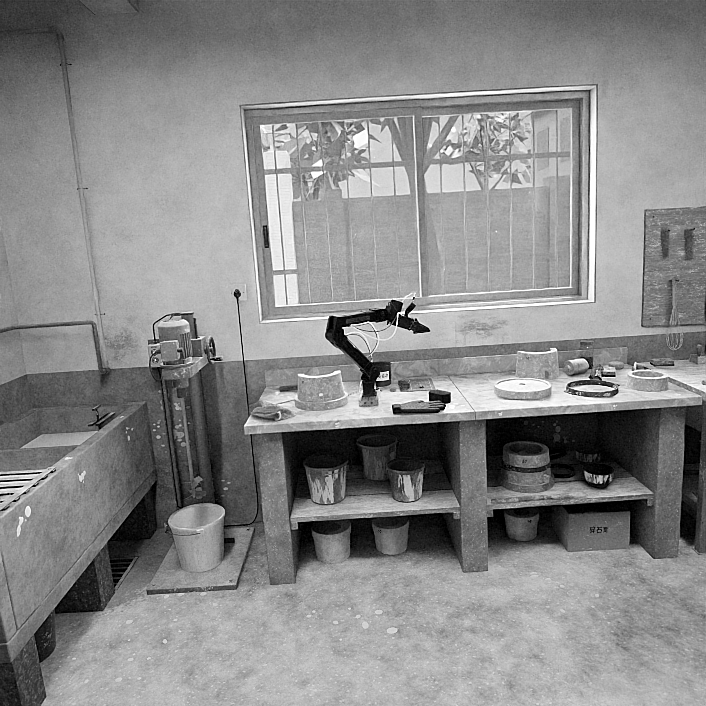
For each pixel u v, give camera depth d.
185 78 2.836
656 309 3.070
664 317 3.078
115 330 3.064
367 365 2.651
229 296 3.040
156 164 2.910
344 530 2.797
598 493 2.656
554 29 2.819
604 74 2.861
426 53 2.831
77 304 3.036
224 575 2.707
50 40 2.792
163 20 2.784
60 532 2.143
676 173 2.956
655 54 2.847
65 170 2.908
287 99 2.862
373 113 2.966
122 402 3.139
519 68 2.850
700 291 3.055
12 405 2.953
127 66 2.821
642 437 2.700
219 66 2.828
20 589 1.867
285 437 2.635
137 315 3.051
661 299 3.060
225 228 2.974
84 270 3.003
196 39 2.803
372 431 3.191
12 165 2.899
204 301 3.043
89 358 3.091
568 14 2.807
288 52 2.821
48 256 2.987
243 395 3.142
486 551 2.638
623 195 2.973
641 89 2.877
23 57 2.804
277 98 2.860
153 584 2.649
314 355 3.106
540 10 2.801
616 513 2.729
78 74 2.824
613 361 3.065
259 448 2.529
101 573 2.540
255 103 2.863
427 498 2.721
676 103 2.892
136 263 3.001
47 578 2.032
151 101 2.853
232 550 2.930
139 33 2.793
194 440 3.185
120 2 2.657
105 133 2.878
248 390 3.137
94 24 2.782
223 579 2.674
